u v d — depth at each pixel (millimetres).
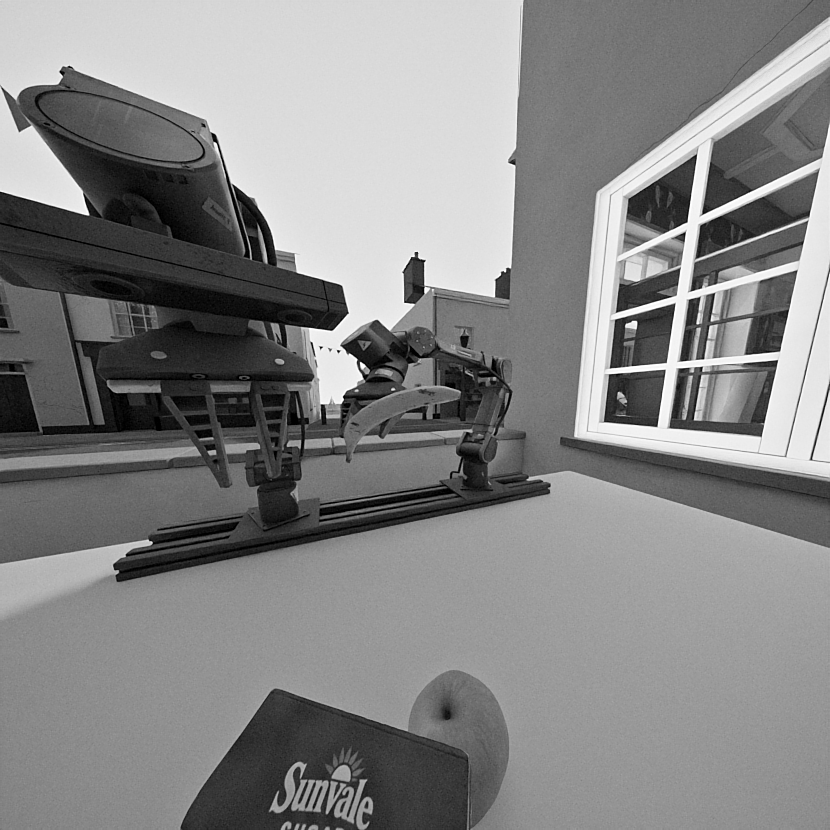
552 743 186
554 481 757
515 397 1675
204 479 1022
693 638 266
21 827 151
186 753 182
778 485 687
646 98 930
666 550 417
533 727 195
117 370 116
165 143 104
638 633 272
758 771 172
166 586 344
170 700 214
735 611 299
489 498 584
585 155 1148
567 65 1197
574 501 612
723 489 814
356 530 473
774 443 731
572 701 212
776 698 213
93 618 294
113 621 290
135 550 377
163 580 355
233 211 133
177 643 264
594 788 165
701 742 186
